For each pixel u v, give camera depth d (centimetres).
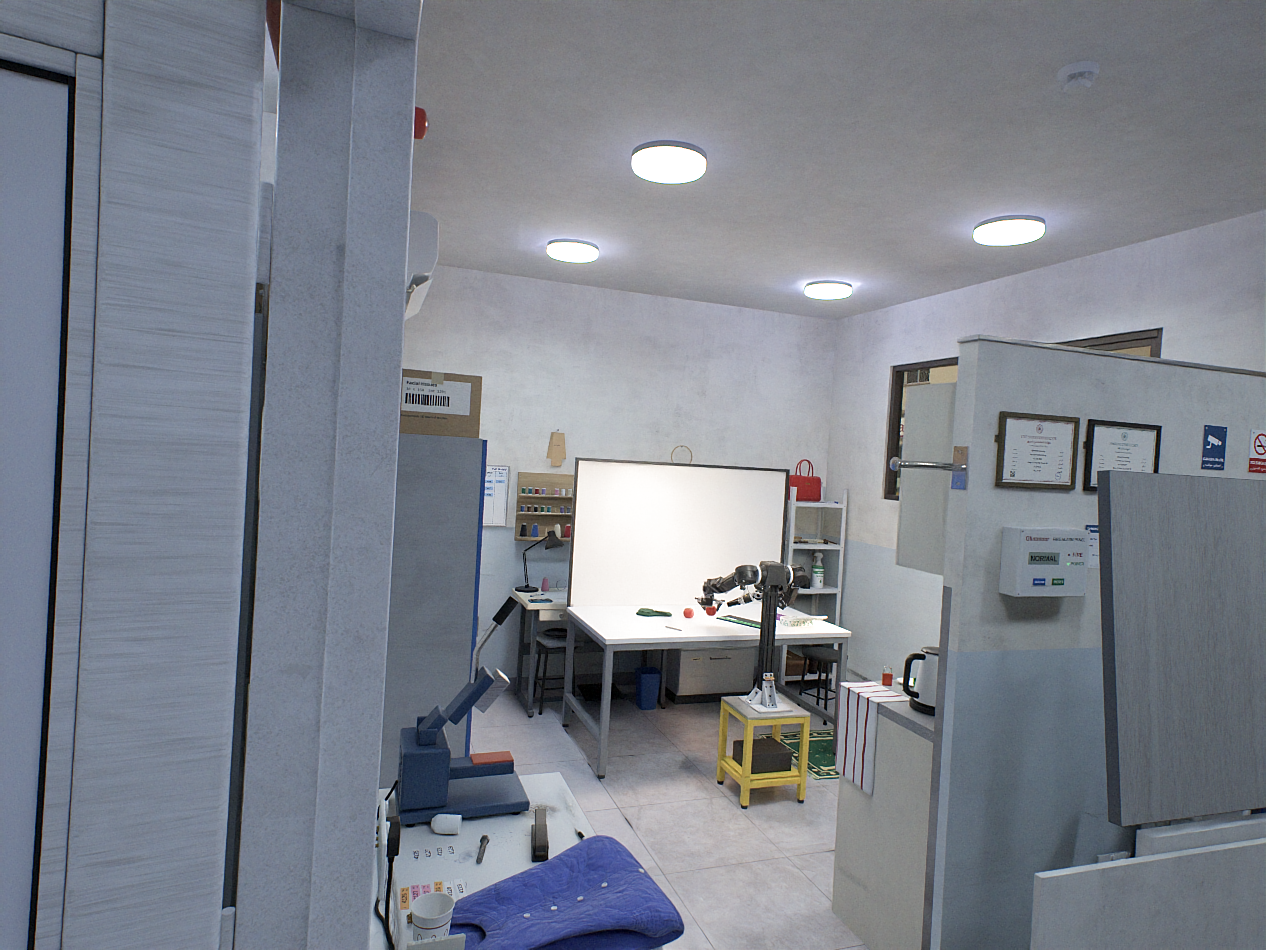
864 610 572.2
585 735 467.1
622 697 519.1
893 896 267.2
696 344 582.6
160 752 68.0
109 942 67.0
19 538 64.1
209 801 69.9
